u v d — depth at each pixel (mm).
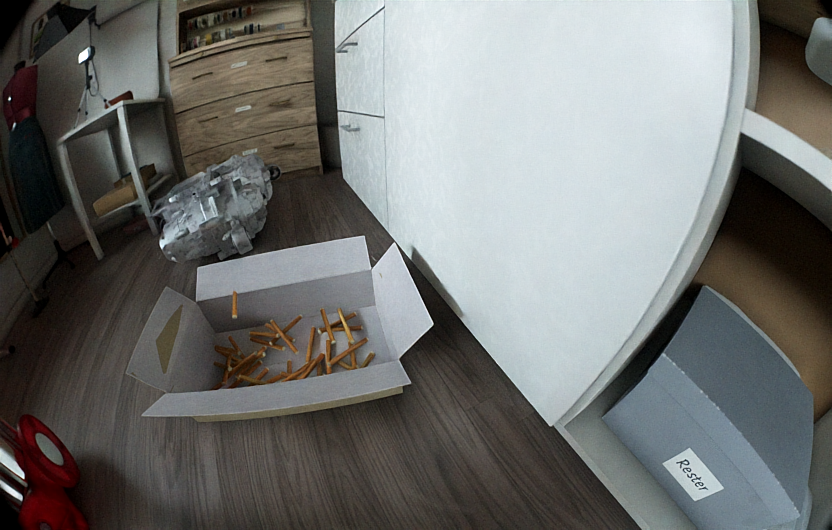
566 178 209
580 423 306
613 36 115
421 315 397
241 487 275
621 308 190
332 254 567
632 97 129
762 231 284
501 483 321
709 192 112
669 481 188
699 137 97
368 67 534
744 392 144
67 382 260
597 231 197
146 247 851
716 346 205
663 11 72
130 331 476
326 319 546
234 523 222
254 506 256
